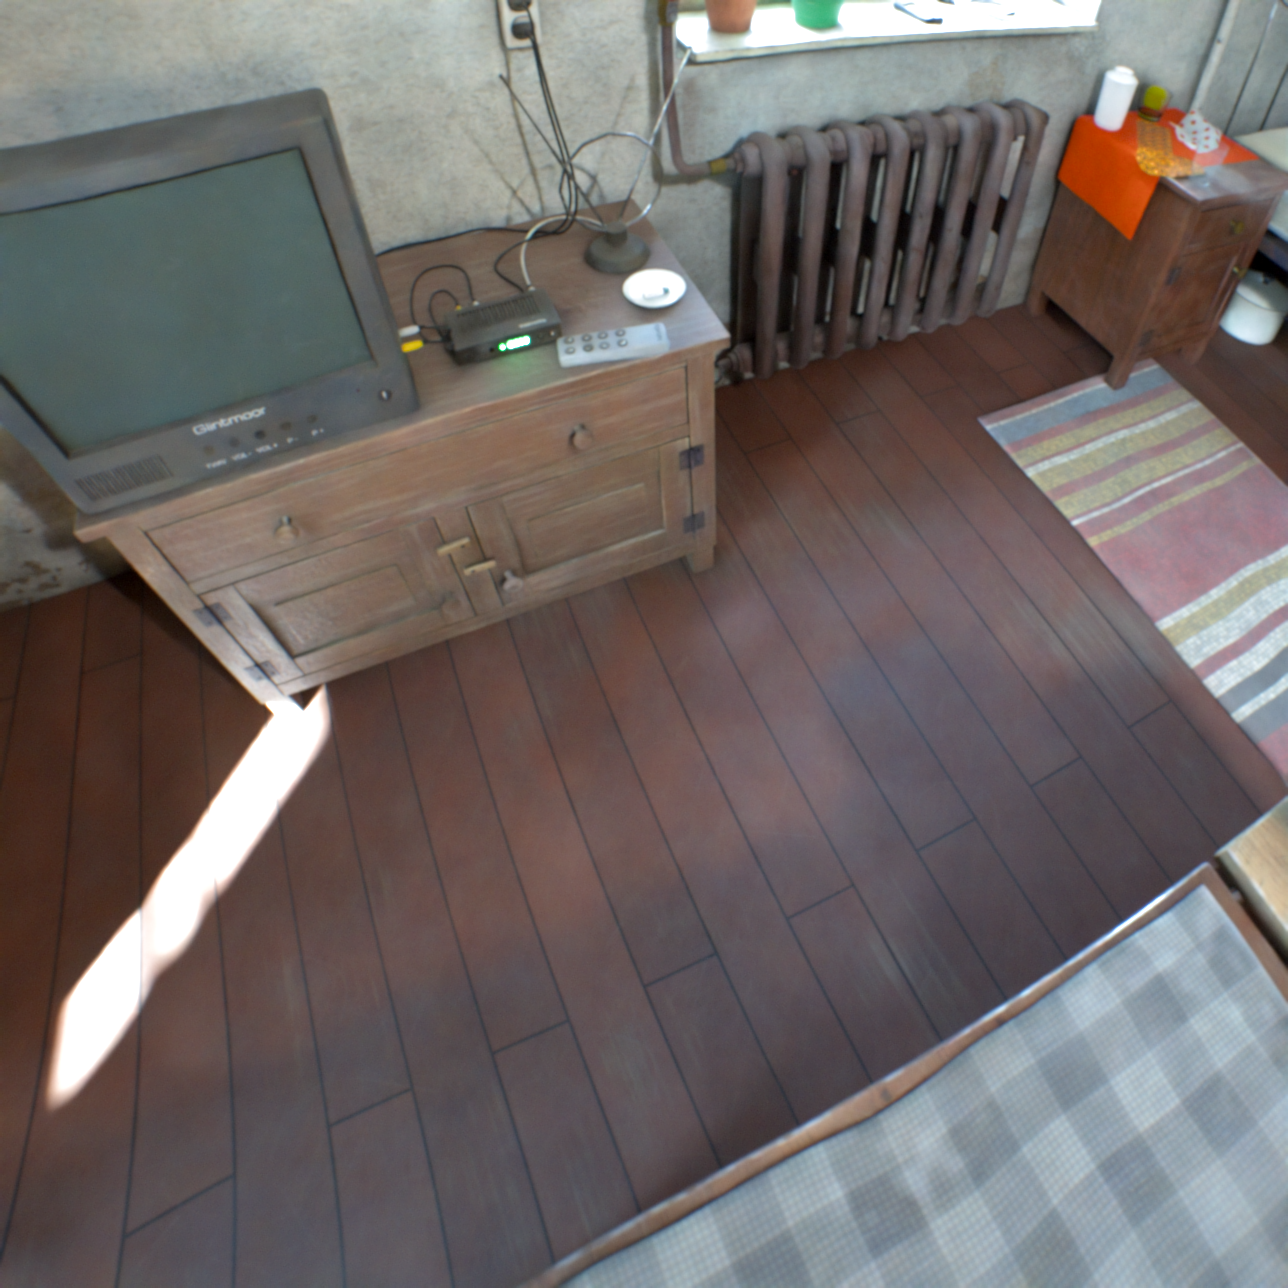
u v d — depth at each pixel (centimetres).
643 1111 102.8
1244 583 175.2
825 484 186.4
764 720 147.0
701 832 132.1
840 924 123.5
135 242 72.1
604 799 134.4
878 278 180.1
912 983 117.8
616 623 158.1
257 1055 101.5
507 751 138.4
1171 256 182.8
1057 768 144.0
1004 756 145.1
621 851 128.7
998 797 139.7
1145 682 157.2
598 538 144.7
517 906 120.9
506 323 115.2
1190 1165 46.5
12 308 70.0
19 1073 97.4
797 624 161.2
